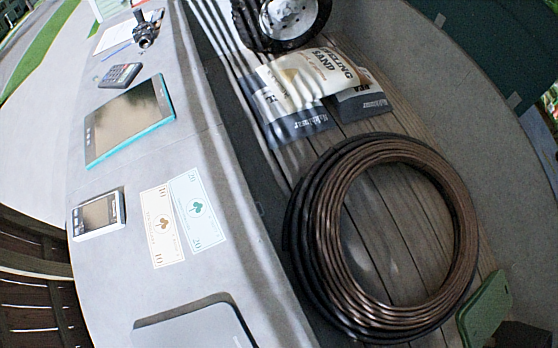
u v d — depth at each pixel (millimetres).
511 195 700
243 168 1008
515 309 658
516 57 461
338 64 1017
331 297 714
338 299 684
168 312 325
